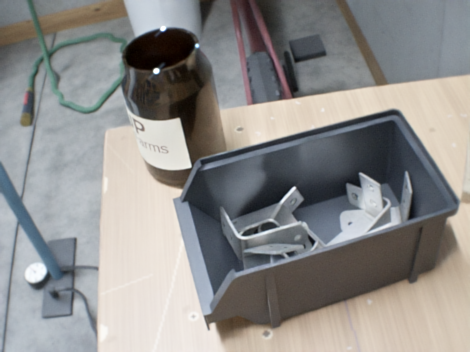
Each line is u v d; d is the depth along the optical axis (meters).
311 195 0.476
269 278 0.369
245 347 0.410
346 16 2.209
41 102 2.124
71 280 1.551
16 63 2.340
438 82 0.576
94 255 1.618
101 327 0.433
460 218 0.460
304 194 0.473
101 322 0.436
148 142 0.485
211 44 2.226
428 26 1.331
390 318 0.410
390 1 1.595
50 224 1.713
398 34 1.591
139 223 0.498
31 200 1.789
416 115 0.547
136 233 0.491
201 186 0.437
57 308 1.493
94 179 1.817
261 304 0.395
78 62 2.268
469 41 1.105
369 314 0.415
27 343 1.443
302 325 0.416
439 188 0.388
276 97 0.955
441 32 1.254
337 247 0.361
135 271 0.465
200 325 0.426
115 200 0.519
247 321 0.424
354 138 0.442
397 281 0.424
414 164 0.420
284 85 1.173
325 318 0.418
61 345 1.432
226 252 0.445
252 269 0.364
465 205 0.468
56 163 1.888
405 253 0.398
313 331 0.412
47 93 2.157
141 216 0.503
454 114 0.542
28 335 1.459
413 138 0.422
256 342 0.412
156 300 0.445
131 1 2.057
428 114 0.546
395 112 0.438
